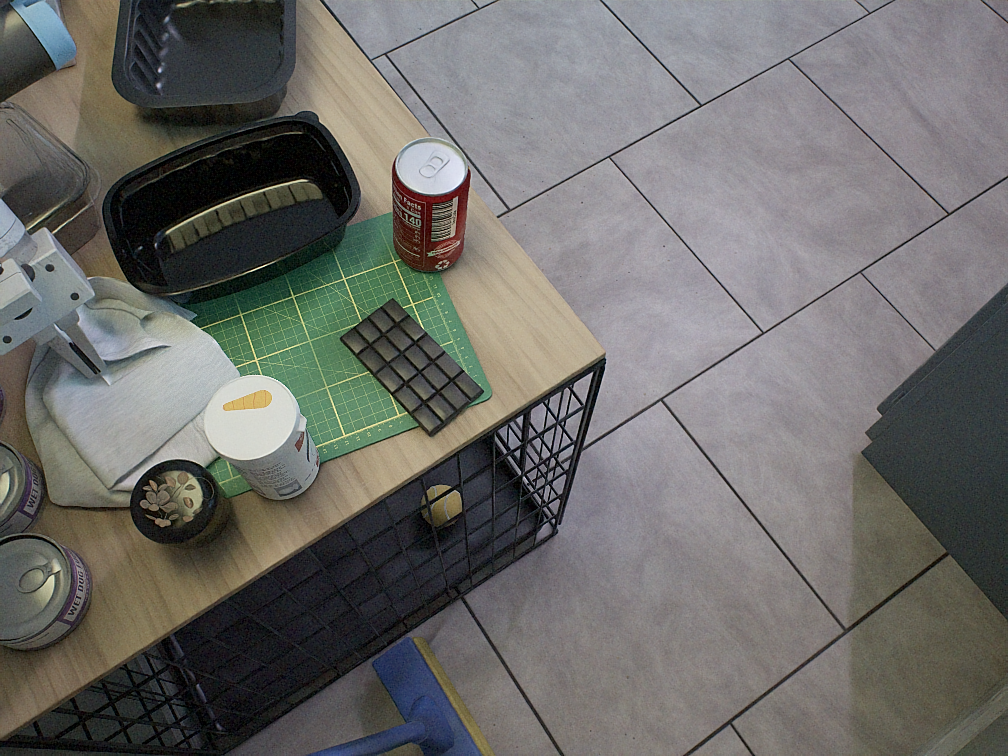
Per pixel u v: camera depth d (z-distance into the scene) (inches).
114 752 35.58
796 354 60.20
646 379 59.25
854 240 64.08
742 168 66.59
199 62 36.65
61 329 27.07
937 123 68.66
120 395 28.64
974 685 51.48
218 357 30.13
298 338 31.39
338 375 30.82
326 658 51.13
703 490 56.12
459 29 71.94
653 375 59.38
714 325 61.02
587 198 65.25
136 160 34.62
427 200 28.60
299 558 53.50
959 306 61.94
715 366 59.73
